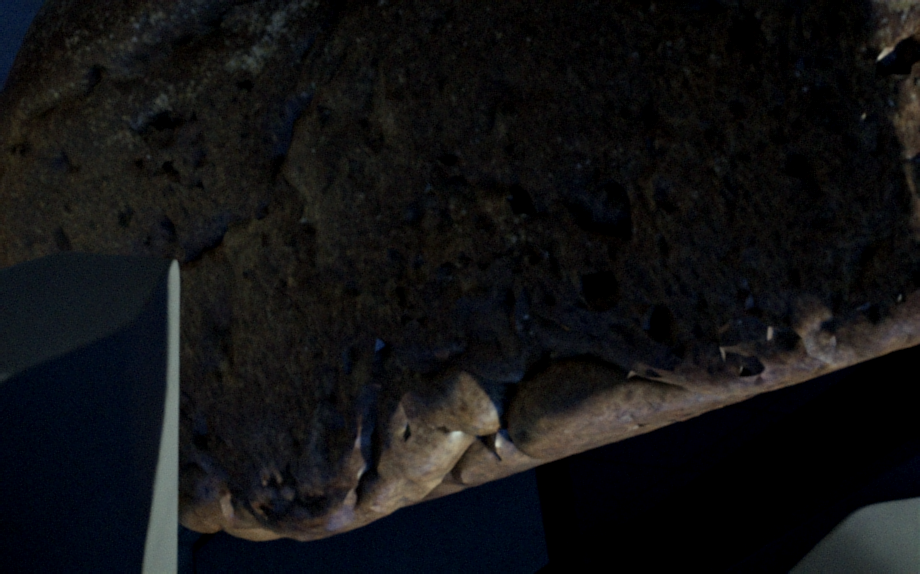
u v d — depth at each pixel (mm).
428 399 303
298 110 305
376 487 314
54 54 319
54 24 321
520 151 289
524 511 2304
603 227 288
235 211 312
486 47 288
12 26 380
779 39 270
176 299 215
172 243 319
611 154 283
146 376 199
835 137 269
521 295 293
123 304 194
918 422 2993
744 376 283
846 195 269
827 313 275
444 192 296
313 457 315
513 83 288
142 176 317
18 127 325
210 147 311
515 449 314
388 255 301
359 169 301
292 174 306
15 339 181
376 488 314
